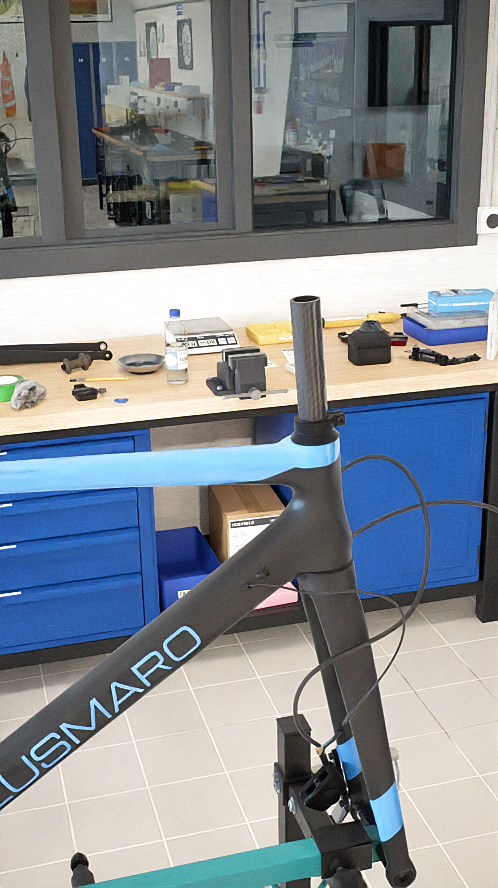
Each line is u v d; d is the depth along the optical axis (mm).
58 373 3280
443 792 2804
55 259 3551
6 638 3143
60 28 3404
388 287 3916
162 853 2612
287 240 3744
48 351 3361
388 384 3167
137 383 3170
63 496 3048
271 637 3545
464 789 2814
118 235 3656
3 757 1068
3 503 3009
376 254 3862
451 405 3292
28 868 2572
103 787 2847
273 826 2694
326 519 1064
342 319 3733
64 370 3268
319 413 1039
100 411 2956
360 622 1096
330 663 1090
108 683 1065
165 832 2681
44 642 3187
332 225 3816
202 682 3304
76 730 1068
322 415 1041
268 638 3539
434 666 3365
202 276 3716
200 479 1021
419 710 3147
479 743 2995
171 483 1017
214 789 2831
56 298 3605
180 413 3021
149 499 3125
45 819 2733
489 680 3286
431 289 3965
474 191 3873
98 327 3676
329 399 3131
